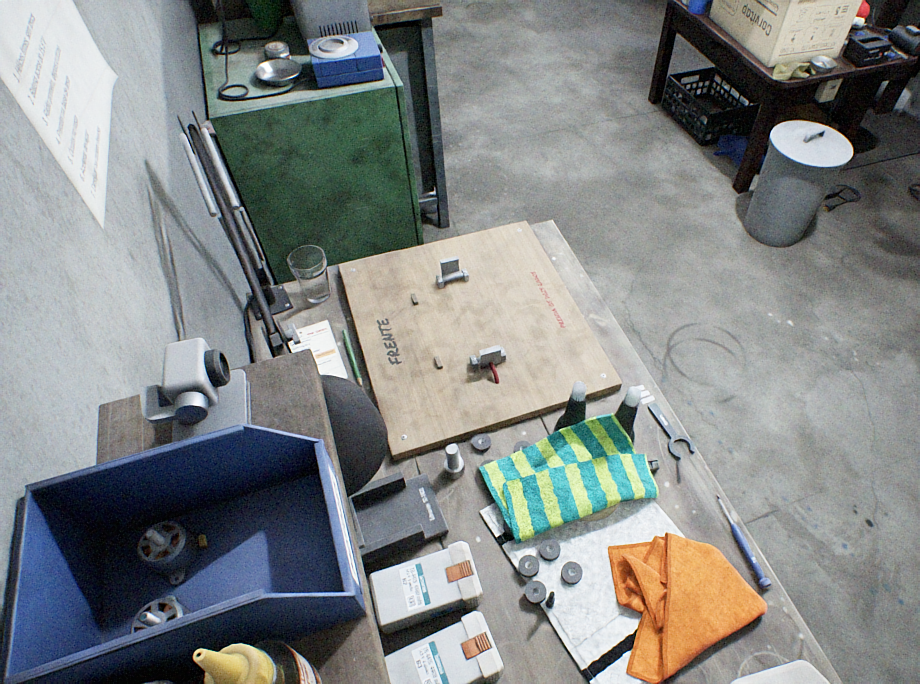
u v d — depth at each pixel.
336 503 0.350
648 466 0.900
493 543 0.841
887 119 3.070
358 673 0.328
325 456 0.366
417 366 1.001
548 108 3.044
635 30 3.613
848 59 2.261
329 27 1.437
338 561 0.328
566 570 0.806
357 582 0.344
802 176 2.155
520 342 1.037
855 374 2.057
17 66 0.453
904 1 2.604
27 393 0.346
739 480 1.803
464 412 0.949
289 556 0.364
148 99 0.835
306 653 0.333
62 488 0.318
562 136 2.892
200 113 1.249
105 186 0.569
